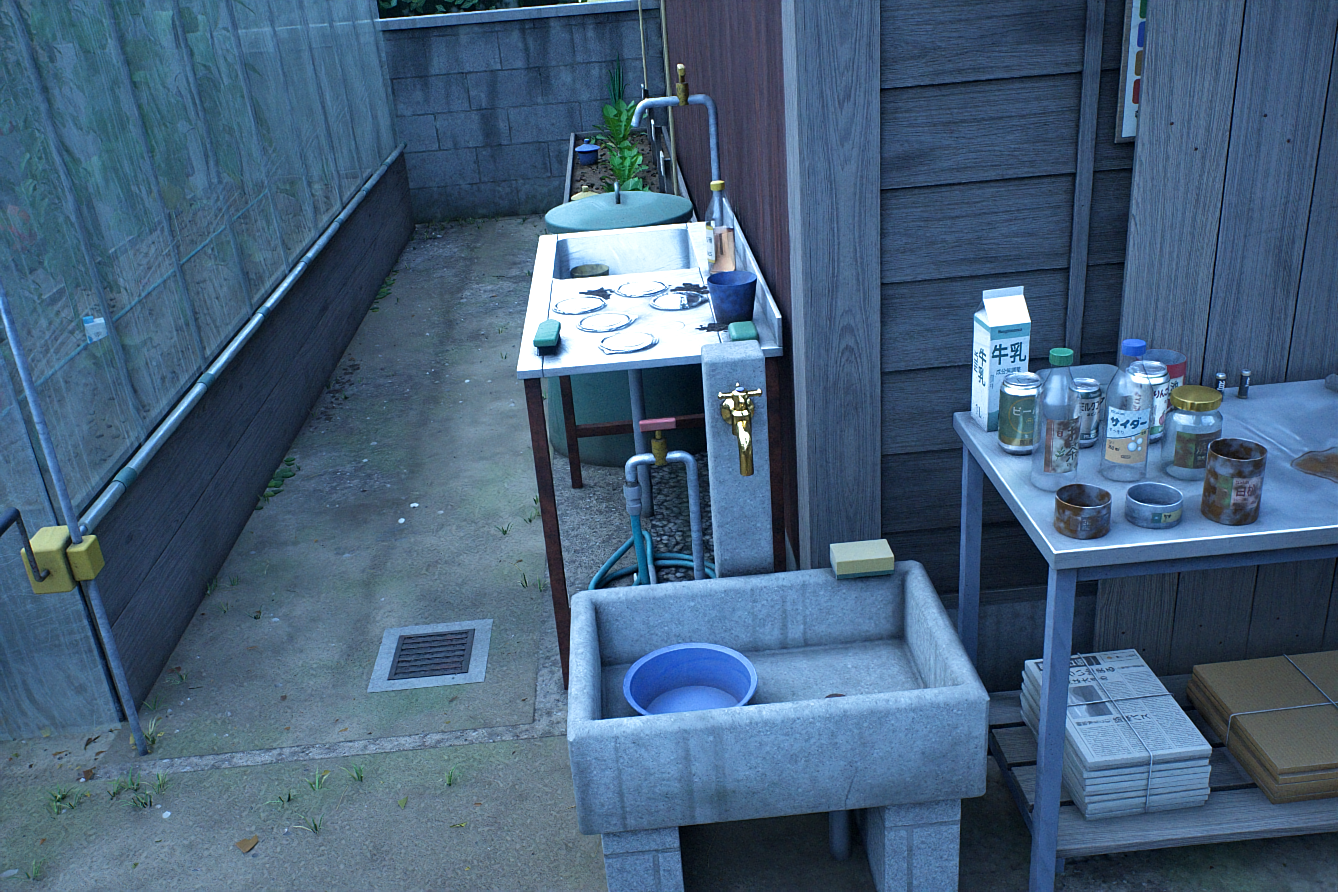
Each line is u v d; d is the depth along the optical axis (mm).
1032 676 2141
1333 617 2334
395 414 4155
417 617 2919
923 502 2268
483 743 2451
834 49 1916
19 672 2827
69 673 2807
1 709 2692
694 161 4709
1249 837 1921
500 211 6815
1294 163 1966
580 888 2067
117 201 4437
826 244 2044
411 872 2132
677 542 3169
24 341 4035
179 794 2376
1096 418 1884
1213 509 1657
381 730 2517
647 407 3560
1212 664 2205
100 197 4417
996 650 2405
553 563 2471
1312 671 2165
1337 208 2001
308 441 3991
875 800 1801
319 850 2201
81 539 2298
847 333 2111
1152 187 1968
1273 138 1947
